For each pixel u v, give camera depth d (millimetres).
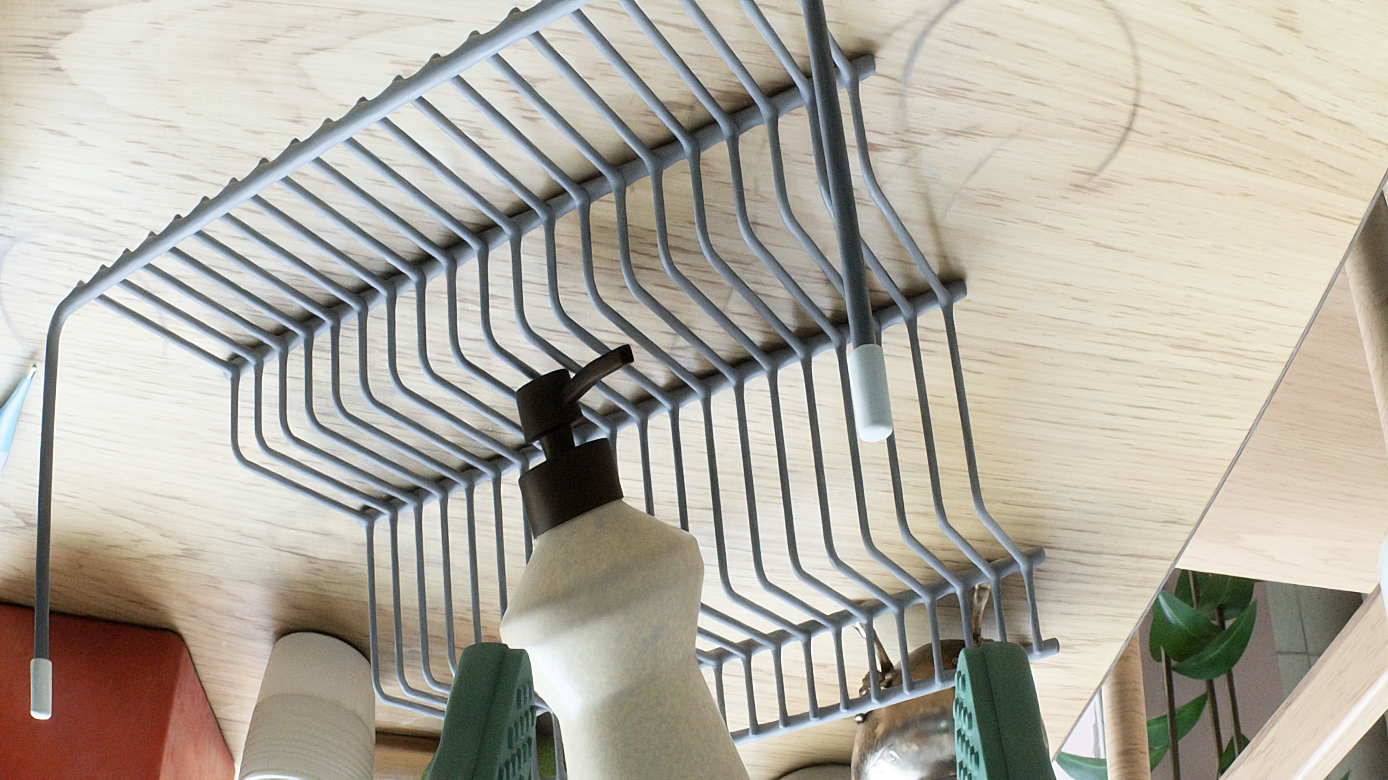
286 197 406
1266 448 769
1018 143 382
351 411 476
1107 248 408
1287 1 339
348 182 370
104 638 582
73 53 366
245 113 383
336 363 430
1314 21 342
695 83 355
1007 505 500
